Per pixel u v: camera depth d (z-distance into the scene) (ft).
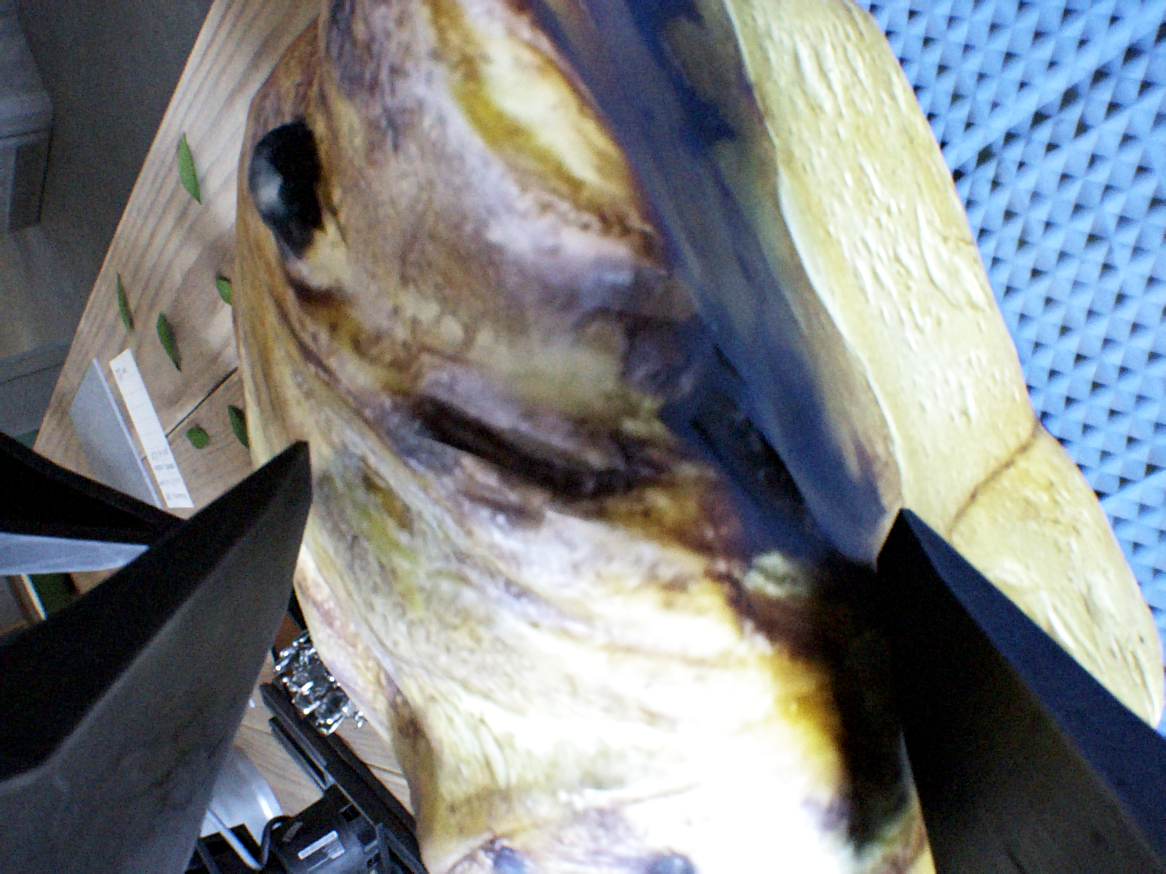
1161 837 0.234
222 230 1.570
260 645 0.348
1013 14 0.531
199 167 1.549
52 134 12.695
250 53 1.267
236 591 0.314
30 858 0.213
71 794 0.228
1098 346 0.568
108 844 0.253
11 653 0.246
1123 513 0.593
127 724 0.253
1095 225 0.542
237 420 1.850
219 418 1.955
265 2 1.186
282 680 0.991
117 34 9.437
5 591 10.854
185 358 1.986
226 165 1.462
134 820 0.267
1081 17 0.503
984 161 0.579
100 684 0.241
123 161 10.691
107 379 2.635
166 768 0.284
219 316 1.731
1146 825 0.238
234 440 1.932
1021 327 0.602
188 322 1.884
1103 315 0.558
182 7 8.006
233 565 0.308
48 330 17.803
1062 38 0.515
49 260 15.573
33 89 12.108
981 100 0.566
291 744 2.309
